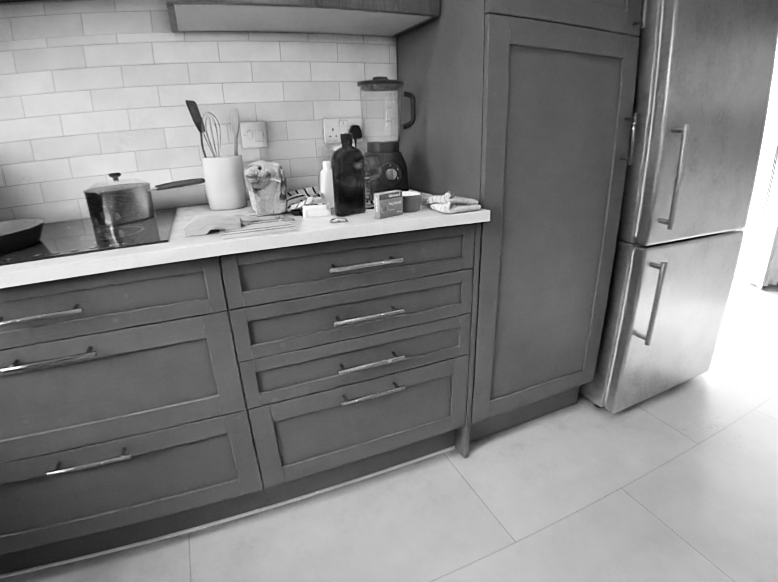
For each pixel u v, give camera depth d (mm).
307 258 1084
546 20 1126
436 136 1404
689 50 1235
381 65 1542
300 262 1080
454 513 1329
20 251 918
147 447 1061
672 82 1246
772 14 1360
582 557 1151
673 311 1636
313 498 1400
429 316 1285
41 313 873
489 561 1162
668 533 1195
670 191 1398
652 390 1765
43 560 1099
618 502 1326
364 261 1150
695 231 1533
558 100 1233
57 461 975
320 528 1286
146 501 1115
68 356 880
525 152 1245
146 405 1034
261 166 1163
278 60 1400
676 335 1705
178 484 1139
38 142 1194
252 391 1132
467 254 1268
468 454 1580
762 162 2925
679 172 1307
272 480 1250
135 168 1333
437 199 1189
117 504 1083
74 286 879
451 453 1588
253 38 1347
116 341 951
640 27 1284
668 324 1651
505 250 1331
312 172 1572
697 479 1383
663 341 1675
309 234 1017
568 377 1656
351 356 1230
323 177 1253
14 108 1138
